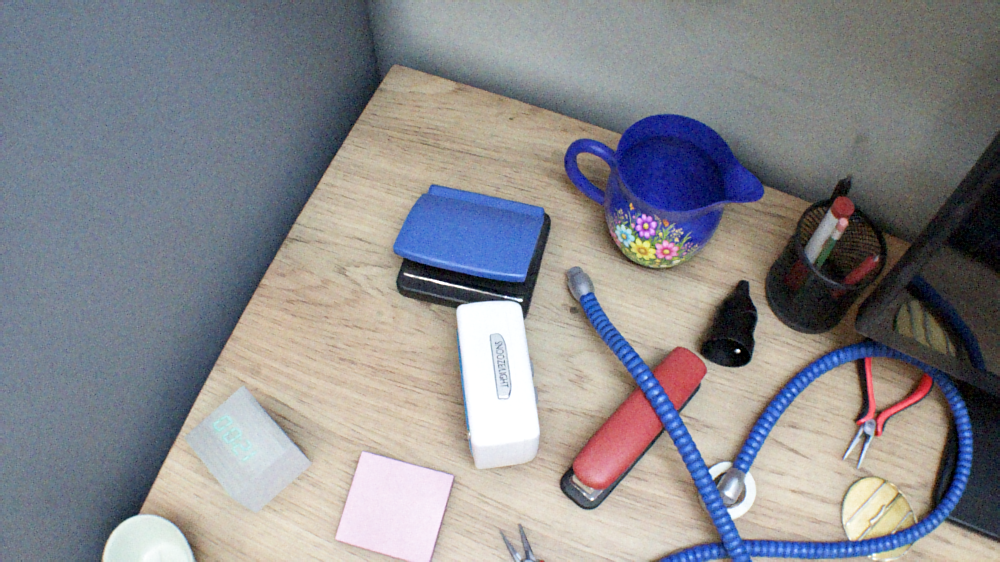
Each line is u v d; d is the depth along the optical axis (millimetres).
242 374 674
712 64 673
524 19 721
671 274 712
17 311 446
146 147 528
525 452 581
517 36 745
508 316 596
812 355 676
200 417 657
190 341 684
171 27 501
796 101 666
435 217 668
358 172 762
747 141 741
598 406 660
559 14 697
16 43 368
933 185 671
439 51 811
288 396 666
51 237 459
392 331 691
